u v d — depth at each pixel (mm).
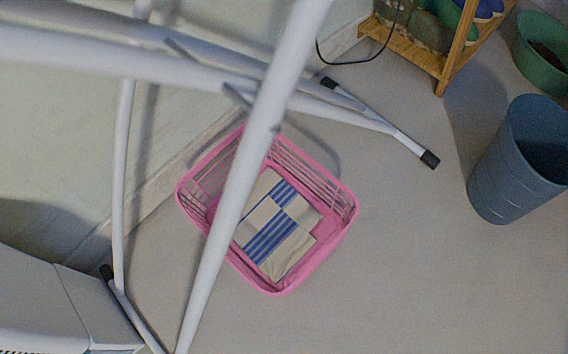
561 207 662
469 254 651
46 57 133
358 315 623
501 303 587
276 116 226
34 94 380
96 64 162
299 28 189
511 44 938
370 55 940
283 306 647
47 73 379
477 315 586
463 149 770
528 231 651
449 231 681
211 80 244
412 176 751
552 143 554
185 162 752
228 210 276
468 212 695
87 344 433
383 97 863
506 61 900
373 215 719
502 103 825
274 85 212
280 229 707
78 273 587
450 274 637
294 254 681
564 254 606
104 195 630
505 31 971
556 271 592
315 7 181
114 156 424
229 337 624
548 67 740
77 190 561
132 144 610
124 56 175
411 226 697
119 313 626
